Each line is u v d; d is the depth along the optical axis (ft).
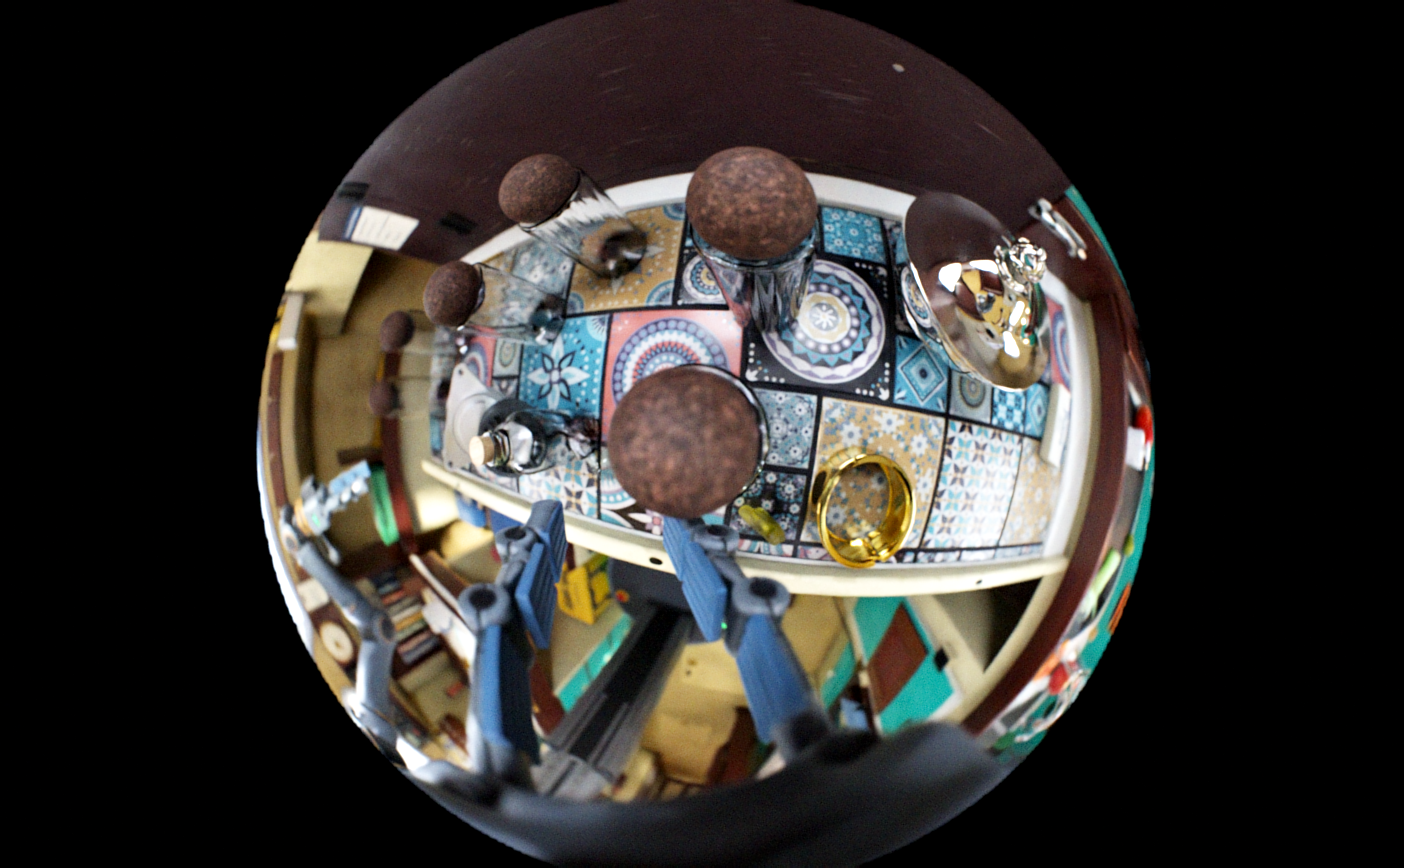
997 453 0.455
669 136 0.378
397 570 1.438
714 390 0.232
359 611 0.483
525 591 0.176
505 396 0.756
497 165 0.333
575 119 0.269
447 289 0.314
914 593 0.503
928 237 0.272
